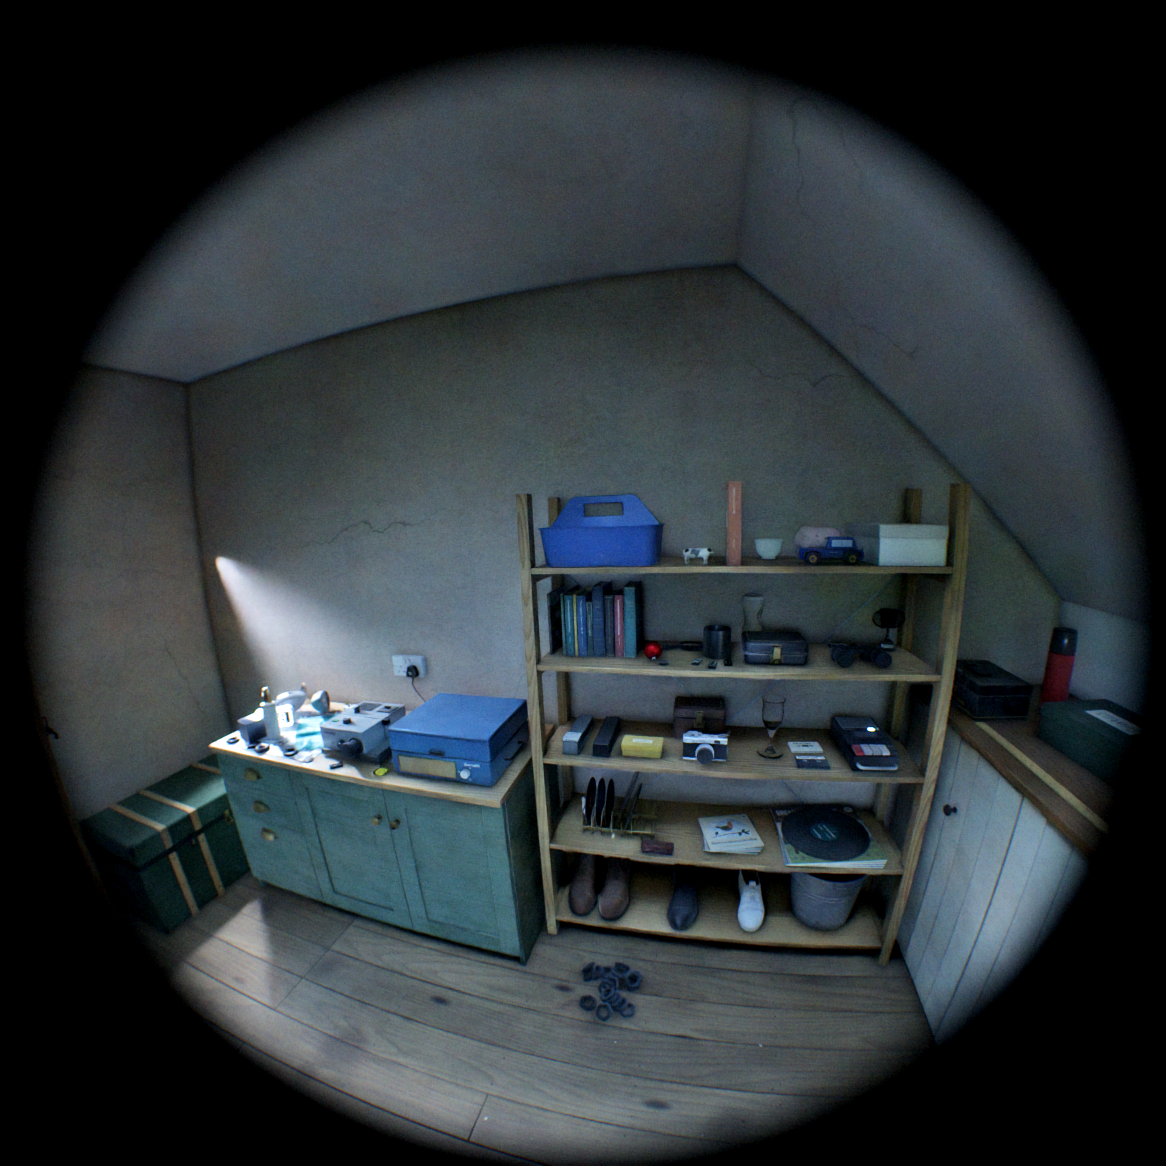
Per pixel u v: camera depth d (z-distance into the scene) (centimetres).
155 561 195.7
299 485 196.1
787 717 163.9
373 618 198.5
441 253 128.5
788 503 150.9
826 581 152.4
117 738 174.7
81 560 160.9
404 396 176.3
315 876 164.1
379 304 157.7
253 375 192.6
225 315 144.8
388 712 169.0
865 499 144.6
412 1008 129.9
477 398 169.5
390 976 141.8
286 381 188.6
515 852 142.9
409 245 122.0
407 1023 124.3
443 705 161.9
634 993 136.5
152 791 174.8
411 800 142.6
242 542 210.8
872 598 147.1
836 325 125.4
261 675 223.4
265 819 165.0
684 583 164.1
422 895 151.5
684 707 156.3
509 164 91.8
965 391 100.4
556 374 161.0
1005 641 140.3
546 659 148.7
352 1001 130.3
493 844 138.0
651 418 156.4
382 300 154.8
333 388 183.4
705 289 143.9
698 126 80.4
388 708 171.8
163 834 149.6
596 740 150.9
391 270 134.9
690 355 149.4
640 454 159.5
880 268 89.5
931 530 110.8
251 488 203.6
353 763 153.4
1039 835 79.1
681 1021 125.0
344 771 147.9
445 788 138.7
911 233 73.5
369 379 178.6
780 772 132.6
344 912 170.1
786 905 158.0
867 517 145.4
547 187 101.3
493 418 169.5
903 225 73.3
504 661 186.7
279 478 198.3
